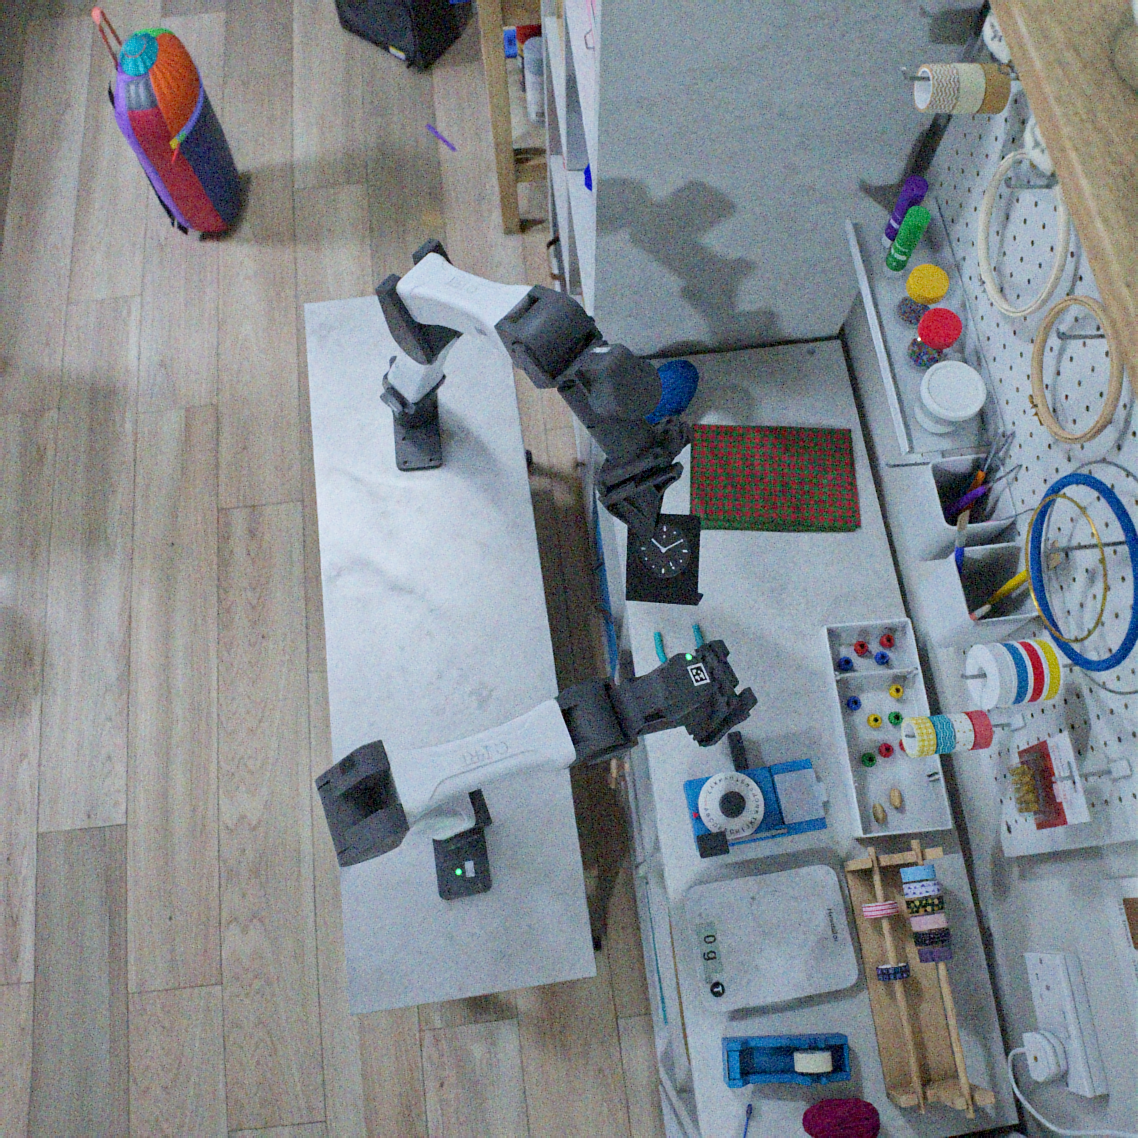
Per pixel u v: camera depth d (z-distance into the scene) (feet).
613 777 6.234
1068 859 3.383
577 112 4.972
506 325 3.171
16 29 8.771
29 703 6.747
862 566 4.575
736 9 3.053
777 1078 3.769
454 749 3.107
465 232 8.107
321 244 8.038
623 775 6.264
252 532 7.200
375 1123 5.949
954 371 3.338
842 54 3.279
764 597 4.514
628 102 3.372
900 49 3.283
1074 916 3.374
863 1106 3.730
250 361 7.666
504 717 4.538
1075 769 2.837
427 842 4.349
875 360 4.702
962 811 4.275
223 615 6.988
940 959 3.656
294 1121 5.937
